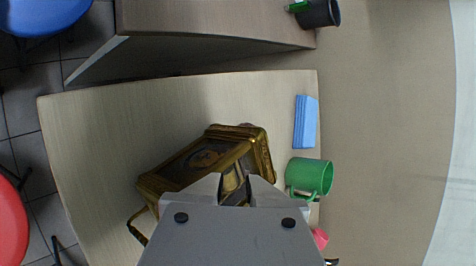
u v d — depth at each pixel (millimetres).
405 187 536
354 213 658
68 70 751
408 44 458
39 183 686
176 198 115
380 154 573
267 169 290
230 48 531
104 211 232
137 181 264
